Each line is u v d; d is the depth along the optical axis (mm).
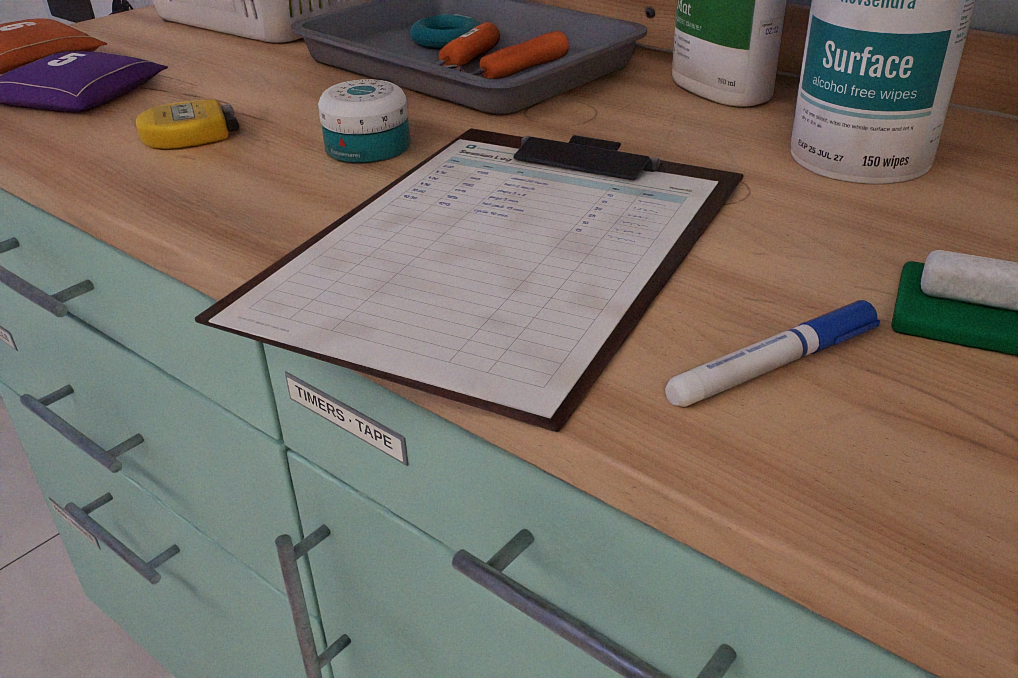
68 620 1412
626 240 581
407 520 613
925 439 423
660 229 592
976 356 476
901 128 627
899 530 377
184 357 726
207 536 889
